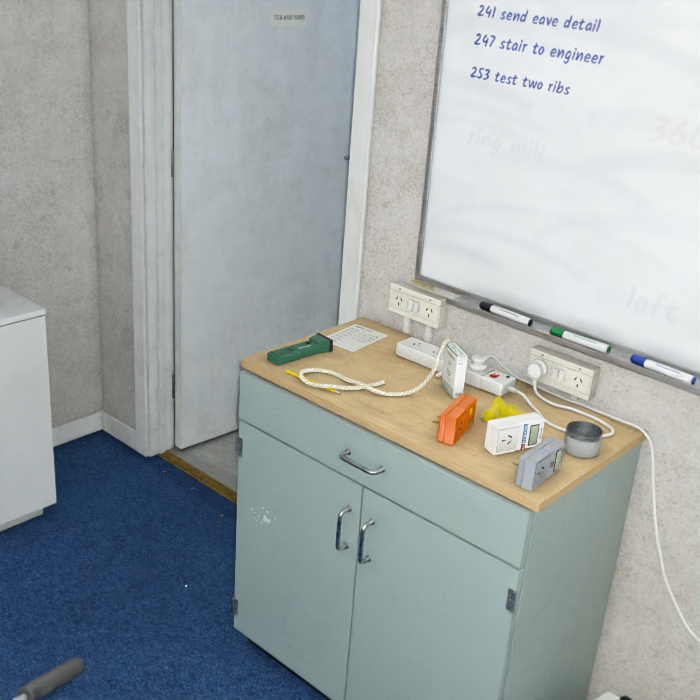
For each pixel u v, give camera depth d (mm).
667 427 2039
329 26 3327
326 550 2198
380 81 2328
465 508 1875
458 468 1876
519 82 2060
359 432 2025
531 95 2048
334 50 3379
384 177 2395
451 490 1888
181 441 3499
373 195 2435
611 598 2249
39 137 3070
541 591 1924
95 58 3089
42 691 1074
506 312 2170
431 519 1945
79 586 2782
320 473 2144
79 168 3213
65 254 3279
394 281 2460
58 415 3473
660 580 2146
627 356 2024
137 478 3333
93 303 3430
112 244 3291
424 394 2145
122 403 3506
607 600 2238
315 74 3356
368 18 2287
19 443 2875
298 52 3272
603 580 2174
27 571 2829
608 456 1942
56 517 3088
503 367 2256
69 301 3352
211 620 2687
